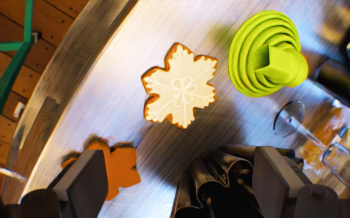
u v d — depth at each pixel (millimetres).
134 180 333
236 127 373
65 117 263
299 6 311
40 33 894
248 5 283
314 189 65
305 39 344
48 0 884
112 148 307
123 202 359
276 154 96
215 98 324
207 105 320
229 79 325
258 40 290
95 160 98
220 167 291
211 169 313
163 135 328
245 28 293
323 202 61
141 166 339
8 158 753
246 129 383
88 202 86
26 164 331
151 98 292
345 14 353
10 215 62
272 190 85
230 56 306
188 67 285
